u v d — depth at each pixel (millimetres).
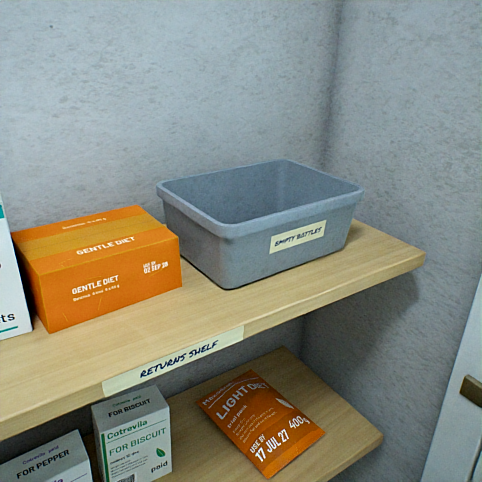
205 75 710
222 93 739
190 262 648
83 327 508
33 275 483
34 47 567
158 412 712
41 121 602
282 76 793
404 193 783
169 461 770
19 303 480
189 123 725
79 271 491
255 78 764
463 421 751
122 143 675
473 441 744
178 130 719
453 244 728
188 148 741
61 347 478
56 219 662
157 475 769
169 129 709
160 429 729
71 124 625
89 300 511
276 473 787
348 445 843
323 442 847
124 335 498
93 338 492
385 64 762
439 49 681
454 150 693
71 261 491
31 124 597
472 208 689
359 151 846
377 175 823
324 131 900
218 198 723
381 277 655
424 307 800
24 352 470
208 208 717
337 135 883
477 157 667
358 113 830
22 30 554
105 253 511
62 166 639
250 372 978
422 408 855
